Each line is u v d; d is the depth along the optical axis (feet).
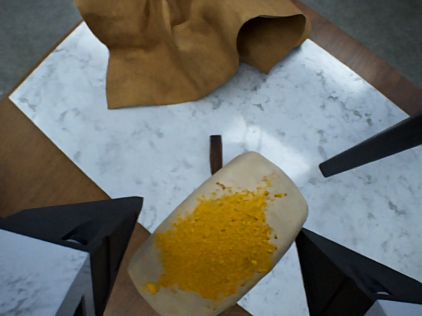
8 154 0.929
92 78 0.983
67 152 0.924
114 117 0.952
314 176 0.919
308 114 0.964
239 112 0.961
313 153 0.935
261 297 0.836
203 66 0.813
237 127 0.950
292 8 0.668
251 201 0.368
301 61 1.009
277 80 0.990
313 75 0.998
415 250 0.869
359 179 0.919
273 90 0.981
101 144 0.931
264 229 0.357
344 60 1.026
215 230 0.349
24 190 0.902
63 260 0.188
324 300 0.293
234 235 0.348
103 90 0.973
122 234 0.311
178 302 0.364
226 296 0.343
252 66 1.000
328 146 0.941
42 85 0.977
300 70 1.001
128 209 0.343
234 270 0.341
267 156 0.930
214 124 0.951
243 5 0.643
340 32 1.055
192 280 0.348
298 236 0.412
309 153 0.935
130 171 0.913
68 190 0.906
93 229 0.269
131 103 0.939
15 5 3.791
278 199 0.386
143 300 0.837
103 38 0.909
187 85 0.961
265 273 0.349
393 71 1.023
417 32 3.788
